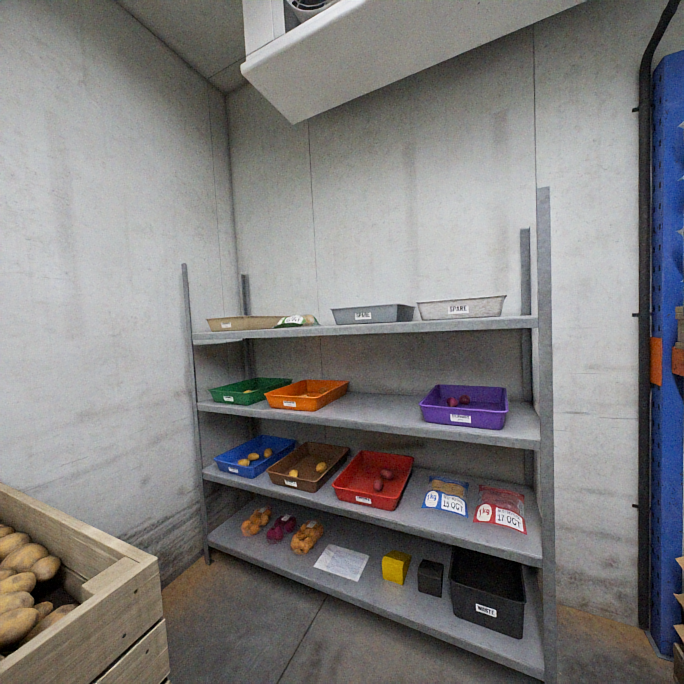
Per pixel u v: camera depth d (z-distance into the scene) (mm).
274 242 1958
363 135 1642
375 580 1383
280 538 1660
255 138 1967
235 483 1587
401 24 1075
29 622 529
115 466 1397
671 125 1046
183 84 1765
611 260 1219
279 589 1544
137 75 1529
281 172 1895
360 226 1687
